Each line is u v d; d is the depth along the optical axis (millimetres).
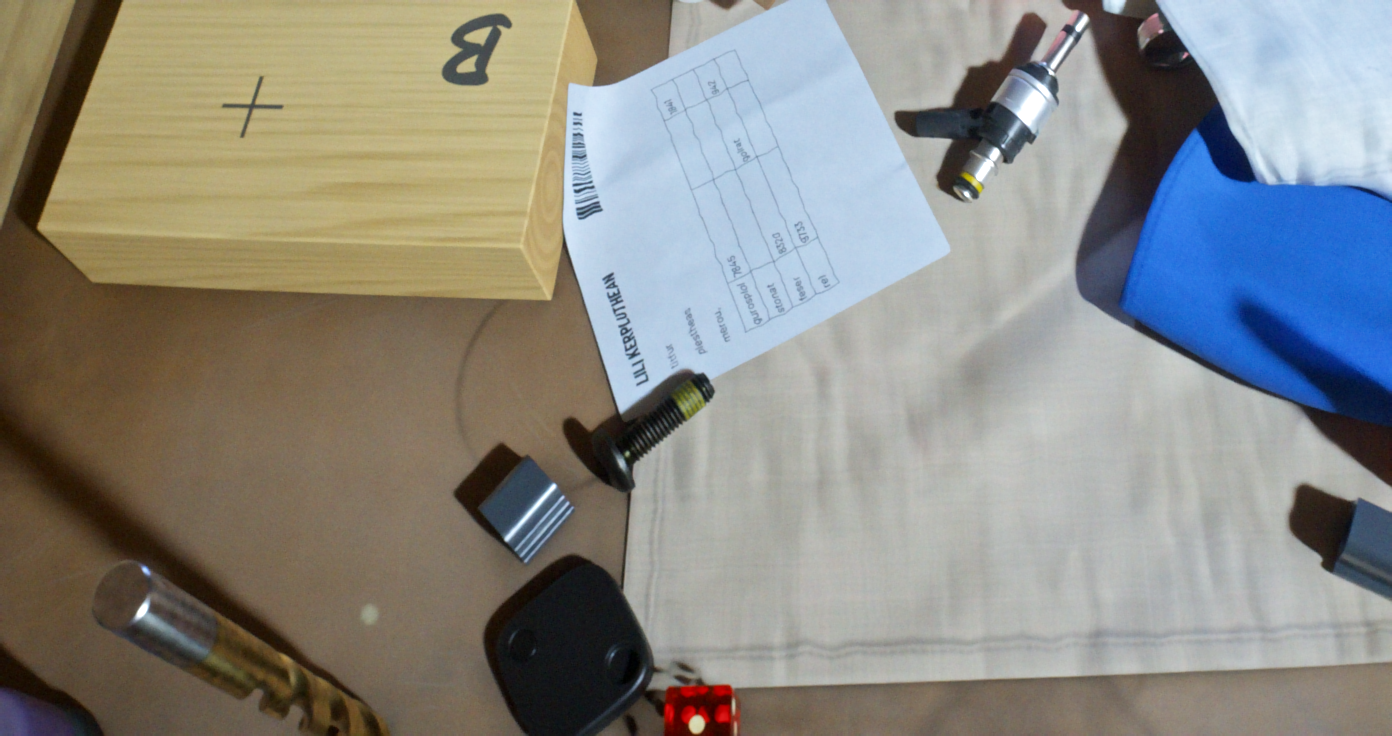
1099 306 458
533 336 464
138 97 477
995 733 393
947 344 454
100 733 396
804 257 472
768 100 505
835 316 461
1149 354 448
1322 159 446
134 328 473
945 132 485
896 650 405
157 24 493
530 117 465
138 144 467
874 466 434
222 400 458
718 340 458
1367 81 453
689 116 504
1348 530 412
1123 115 495
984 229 475
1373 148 444
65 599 425
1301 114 448
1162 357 447
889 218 478
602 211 486
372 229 446
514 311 469
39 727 368
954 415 441
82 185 460
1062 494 426
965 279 466
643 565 422
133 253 461
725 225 480
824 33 520
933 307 461
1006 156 475
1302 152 447
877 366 451
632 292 469
